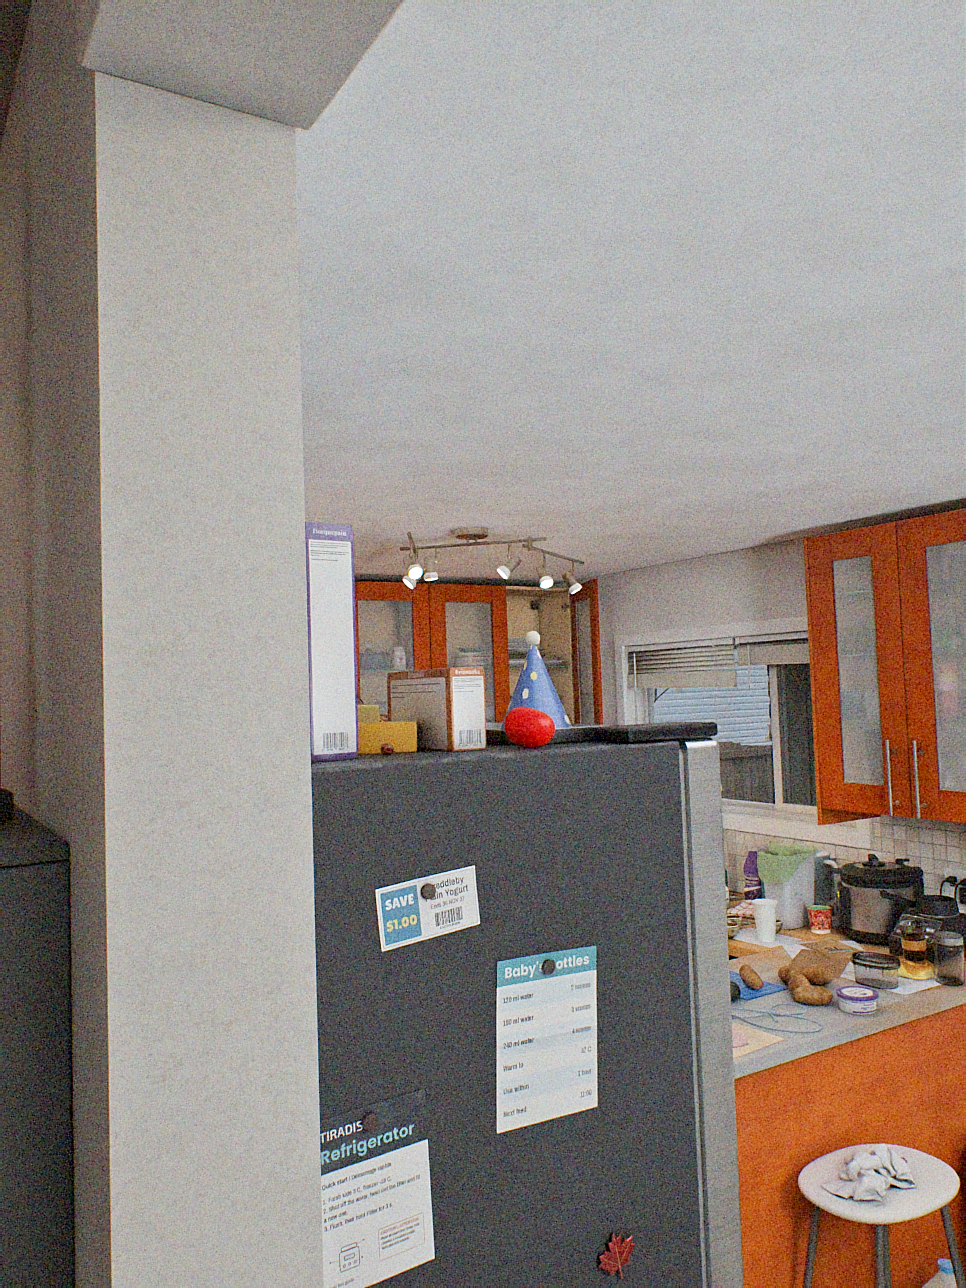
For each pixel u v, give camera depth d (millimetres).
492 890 1190
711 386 1910
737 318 1556
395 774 1132
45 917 633
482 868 1184
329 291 1398
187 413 580
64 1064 633
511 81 928
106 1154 542
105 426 556
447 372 1772
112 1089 536
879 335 1656
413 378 1799
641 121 1002
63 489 666
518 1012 1198
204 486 583
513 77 922
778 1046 2500
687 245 1290
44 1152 624
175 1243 548
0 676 1020
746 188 1146
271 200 616
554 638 5480
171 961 556
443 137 1018
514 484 2767
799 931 3628
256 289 608
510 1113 1183
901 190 1163
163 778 560
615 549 4171
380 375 1776
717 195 1160
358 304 1448
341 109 963
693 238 1270
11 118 926
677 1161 1313
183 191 587
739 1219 1366
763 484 2888
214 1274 558
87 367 587
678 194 1154
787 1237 2468
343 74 574
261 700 593
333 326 1531
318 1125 595
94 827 571
